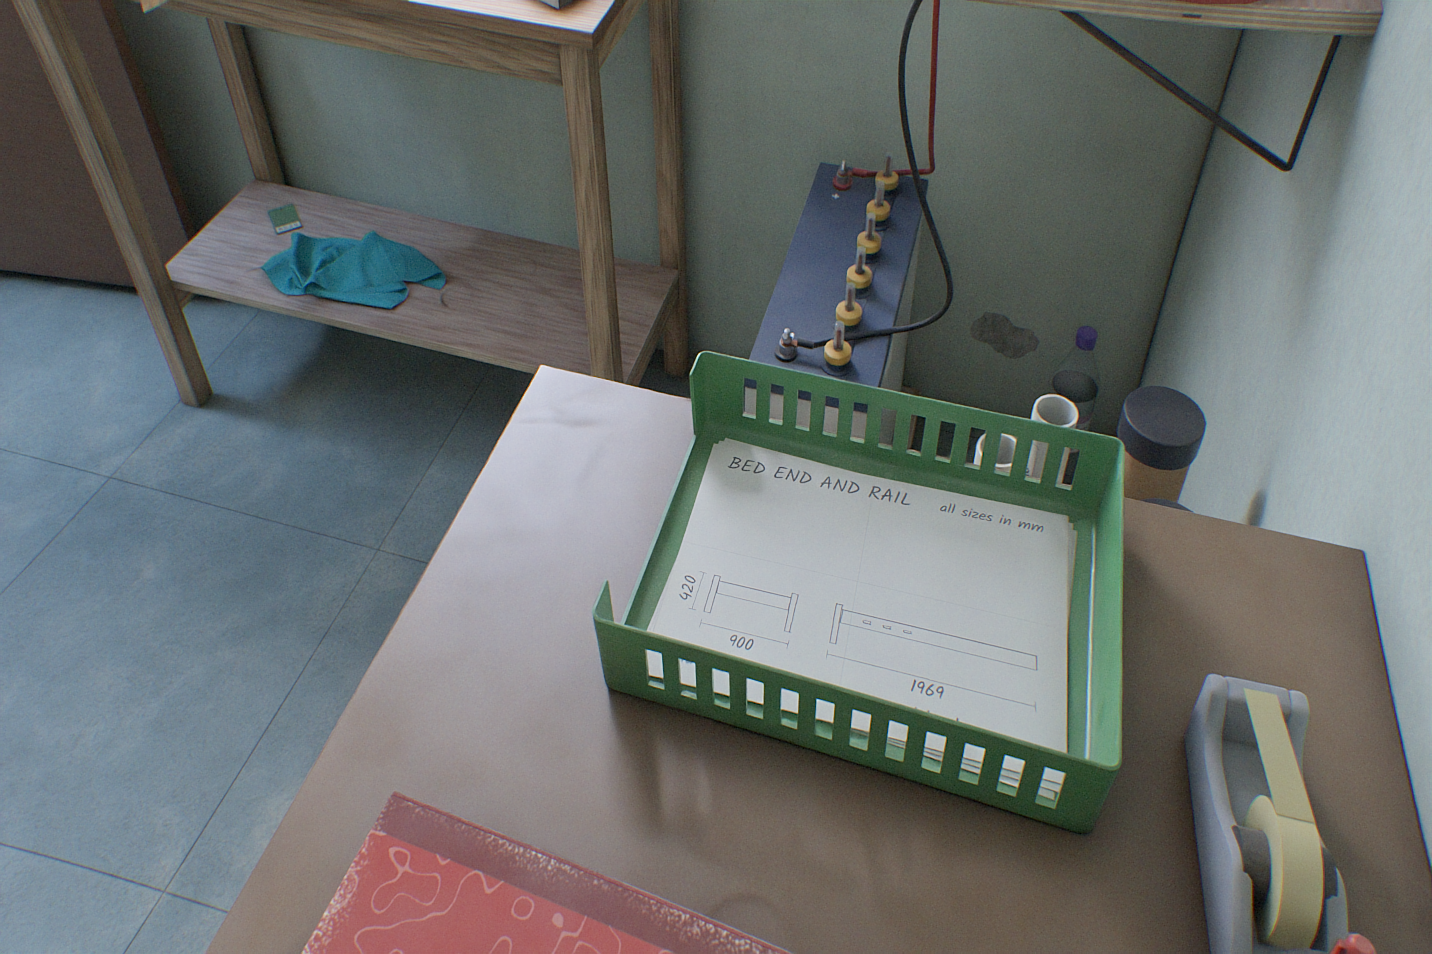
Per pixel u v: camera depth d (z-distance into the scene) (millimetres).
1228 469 1237
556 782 694
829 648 752
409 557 1876
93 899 1493
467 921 609
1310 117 1159
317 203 2179
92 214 2256
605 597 714
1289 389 1062
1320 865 581
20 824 1568
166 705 1687
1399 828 675
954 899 642
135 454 2048
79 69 1766
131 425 2099
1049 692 728
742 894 645
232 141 2290
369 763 706
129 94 2078
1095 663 736
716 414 900
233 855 1526
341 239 2094
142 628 1784
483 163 2119
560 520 843
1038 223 1834
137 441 2070
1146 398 1127
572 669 751
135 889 1499
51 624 1793
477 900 616
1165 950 624
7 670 1737
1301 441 1000
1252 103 1439
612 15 1456
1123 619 776
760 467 870
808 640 757
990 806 681
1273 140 1294
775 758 703
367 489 1984
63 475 2013
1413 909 643
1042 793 681
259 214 2153
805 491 852
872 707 657
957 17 1687
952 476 860
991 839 667
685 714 726
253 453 2047
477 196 2168
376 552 1884
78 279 2363
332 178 2261
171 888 1498
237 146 2293
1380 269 885
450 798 688
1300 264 1098
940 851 662
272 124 2230
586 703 732
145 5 1554
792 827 672
